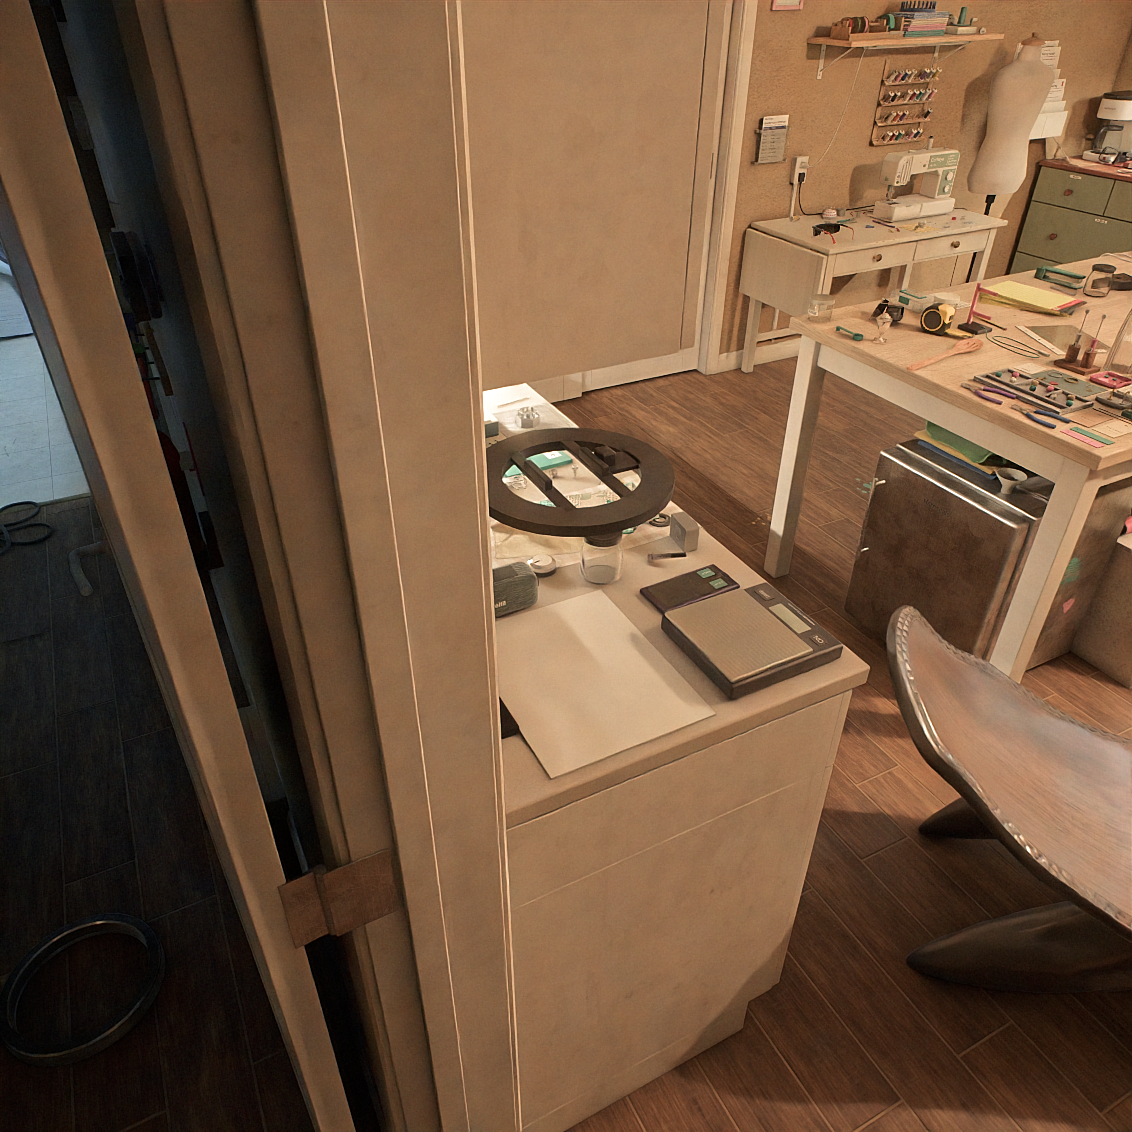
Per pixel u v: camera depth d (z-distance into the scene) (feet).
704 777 3.952
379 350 1.768
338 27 1.455
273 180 1.524
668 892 4.334
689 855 4.246
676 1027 5.201
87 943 6.191
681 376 14.804
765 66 12.519
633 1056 5.123
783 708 3.966
